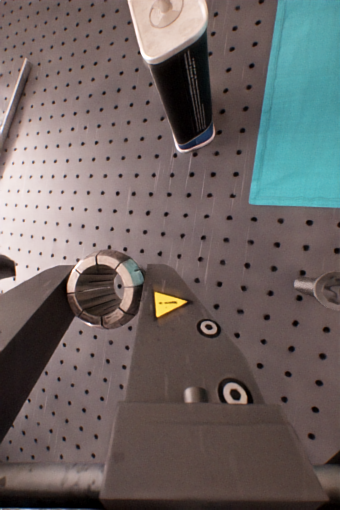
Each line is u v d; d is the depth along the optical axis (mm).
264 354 188
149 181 242
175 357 54
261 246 195
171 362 53
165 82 144
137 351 56
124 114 260
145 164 245
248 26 213
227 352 56
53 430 266
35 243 300
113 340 244
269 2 208
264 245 194
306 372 176
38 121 315
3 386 57
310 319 178
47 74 316
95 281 107
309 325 178
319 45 189
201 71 142
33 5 338
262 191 197
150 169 242
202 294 211
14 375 62
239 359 54
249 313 195
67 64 301
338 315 171
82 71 290
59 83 305
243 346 195
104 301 109
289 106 194
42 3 330
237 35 217
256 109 205
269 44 205
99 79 278
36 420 277
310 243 182
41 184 304
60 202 288
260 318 191
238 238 203
